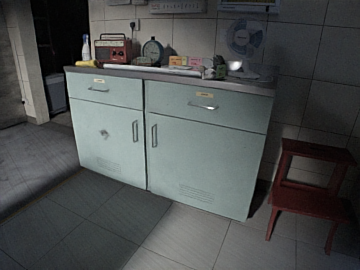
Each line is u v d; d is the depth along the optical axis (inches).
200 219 51.88
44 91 103.18
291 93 50.06
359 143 47.14
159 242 45.07
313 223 50.43
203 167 46.90
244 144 41.13
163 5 52.35
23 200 53.08
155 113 47.25
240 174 43.80
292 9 43.49
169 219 51.50
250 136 40.07
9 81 90.45
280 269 39.27
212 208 50.07
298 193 46.53
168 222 50.58
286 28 45.42
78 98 55.48
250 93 37.37
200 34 53.89
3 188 56.64
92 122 56.38
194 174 48.58
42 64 212.17
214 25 51.67
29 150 77.55
